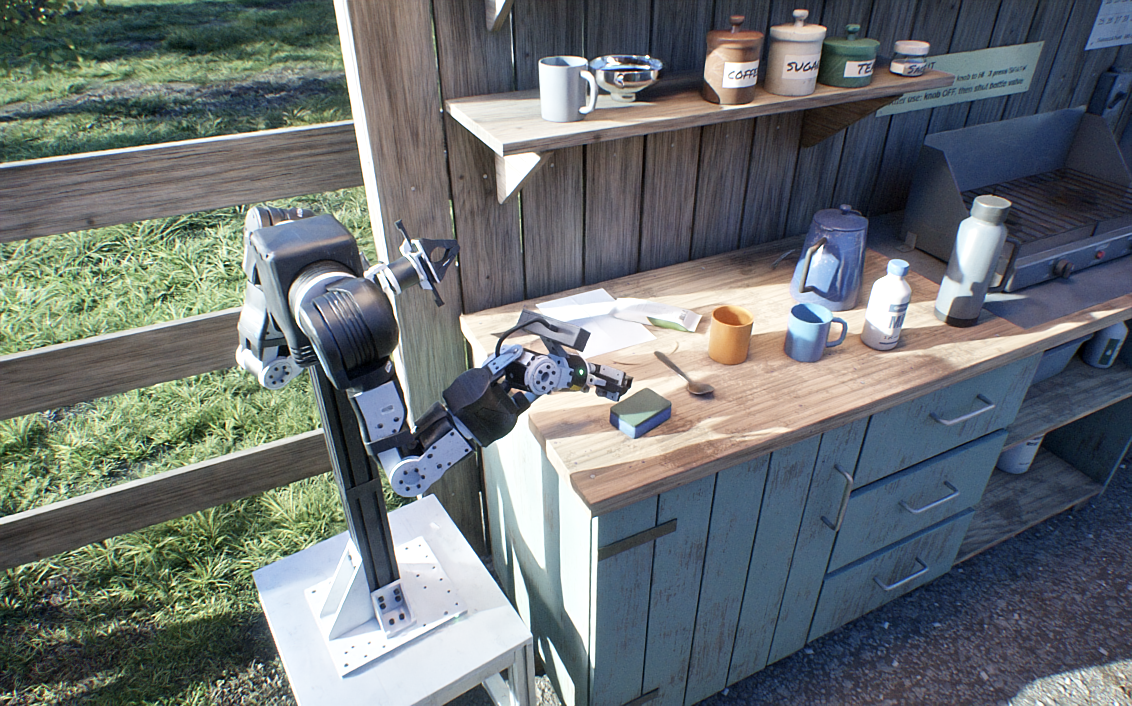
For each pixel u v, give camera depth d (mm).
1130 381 1987
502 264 1563
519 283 1607
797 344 1388
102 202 1414
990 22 1849
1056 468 2269
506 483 1626
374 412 933
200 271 3530
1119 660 1829
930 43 1793
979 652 1849
